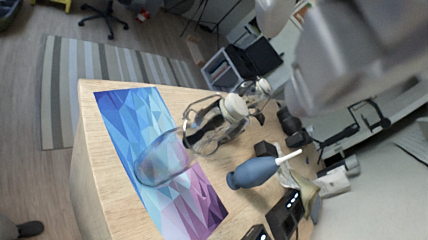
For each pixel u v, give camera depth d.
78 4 1.429
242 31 3.849
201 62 2.334
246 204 0.359
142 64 1.654
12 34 0.826
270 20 0.091
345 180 0.581
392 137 0.849
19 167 0.618
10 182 0.556
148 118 0.308
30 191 0.610
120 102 0.283
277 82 2.101
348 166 0.668
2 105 0.658
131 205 0.211
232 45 2.051
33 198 0.605
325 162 1.380
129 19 1.900
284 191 0.494
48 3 1.160
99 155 0.217
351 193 0.599
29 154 0.683
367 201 0.468
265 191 0.430
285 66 2.035
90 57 1.260
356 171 0.777
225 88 2.458
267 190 0.438
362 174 0.695
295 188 0.483
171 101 0.374
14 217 0.500
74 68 1.112
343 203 0.566
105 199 0.193
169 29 2.432
